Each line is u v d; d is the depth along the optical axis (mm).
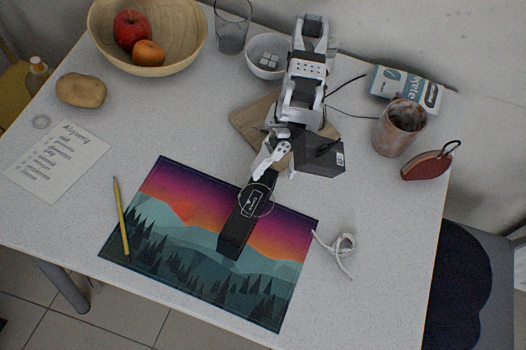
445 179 949
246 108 957
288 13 1066
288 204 881
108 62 988
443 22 961
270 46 1034
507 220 1420
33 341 1419
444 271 1019
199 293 782
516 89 1037
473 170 1288
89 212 828
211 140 928
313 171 650
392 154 941
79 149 883
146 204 846
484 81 1044
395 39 1028
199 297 779
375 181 928
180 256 808
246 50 985
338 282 821
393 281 835
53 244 796
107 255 795
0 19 1462
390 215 896
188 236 826
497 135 1159
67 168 862
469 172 1300
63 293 1267
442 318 1006
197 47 993
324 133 950
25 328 1433
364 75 1051
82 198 839
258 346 1480
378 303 813
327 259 839
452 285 1006
